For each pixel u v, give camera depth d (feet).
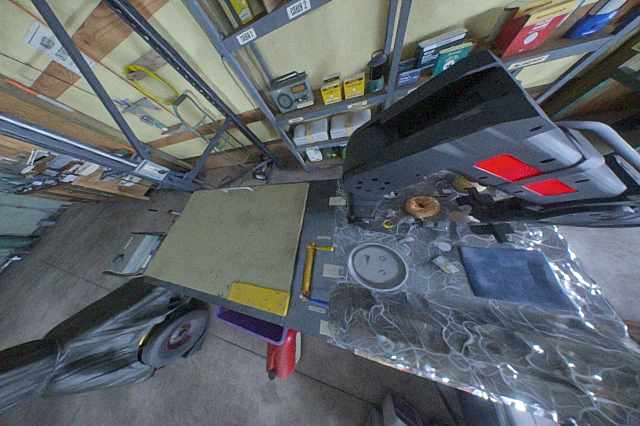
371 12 2.518
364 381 2.865
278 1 2.188
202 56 3.337
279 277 1.480
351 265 1.286
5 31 3.171
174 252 2.164
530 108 0.185
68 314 6.694
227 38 2.192
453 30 2.465
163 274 2.018
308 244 1.507
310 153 5.348
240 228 1.976
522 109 0.189
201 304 4.797
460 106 0.294
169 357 3.467
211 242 2.022
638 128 3.410
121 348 3.176
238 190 2.400
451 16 2.492
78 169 7.163
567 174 0.327
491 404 1.187
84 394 4.577
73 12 2.803
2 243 11.361
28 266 10.791
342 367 3.056
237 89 4.024
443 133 0.246
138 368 3.155
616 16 2.357
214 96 3.545
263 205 2.049
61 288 7.936
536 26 1.961
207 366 3.864
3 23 3.043
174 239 2.312
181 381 3.888
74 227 11.634
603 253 2.694
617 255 2.634
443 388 2.538
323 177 5.792
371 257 1.301
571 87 3.309
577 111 3.854
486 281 1.028
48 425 4.462
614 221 0.549
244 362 3.646
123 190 8.859
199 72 3.674
